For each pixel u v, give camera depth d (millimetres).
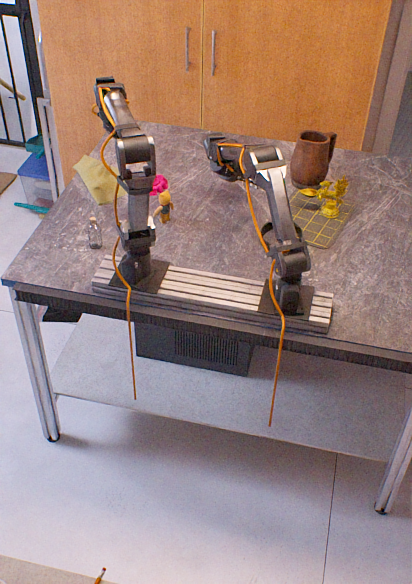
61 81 2708
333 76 2436
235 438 2451
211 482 2313
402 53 2915
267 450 2416
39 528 2171
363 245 2040
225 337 1787
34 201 3453
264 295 1789
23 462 2351
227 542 2152
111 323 2542
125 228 1699
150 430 2467
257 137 2516
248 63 2477
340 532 2189
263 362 2416
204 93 2597
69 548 2123
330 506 2258
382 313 1817
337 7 2277
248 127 2650
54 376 2340
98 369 2369
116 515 2211
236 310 1770
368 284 1905
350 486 2317
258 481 2321
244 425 2206
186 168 2339
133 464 2357
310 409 2264
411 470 2372
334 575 2083
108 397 2277
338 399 2300
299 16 2325
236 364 2326
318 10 2297
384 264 1975
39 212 3384
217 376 2361
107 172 2291
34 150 3429
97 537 2153
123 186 1576
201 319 1784
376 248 2031
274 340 1753
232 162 2057
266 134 2652
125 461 2365
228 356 2308
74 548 2124
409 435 1958
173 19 2434
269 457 2395
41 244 1998
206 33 2440
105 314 1836
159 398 2280
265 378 2360
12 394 2574
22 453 2379
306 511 2242
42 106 2912
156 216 2121
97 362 2394
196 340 2291
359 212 2170
